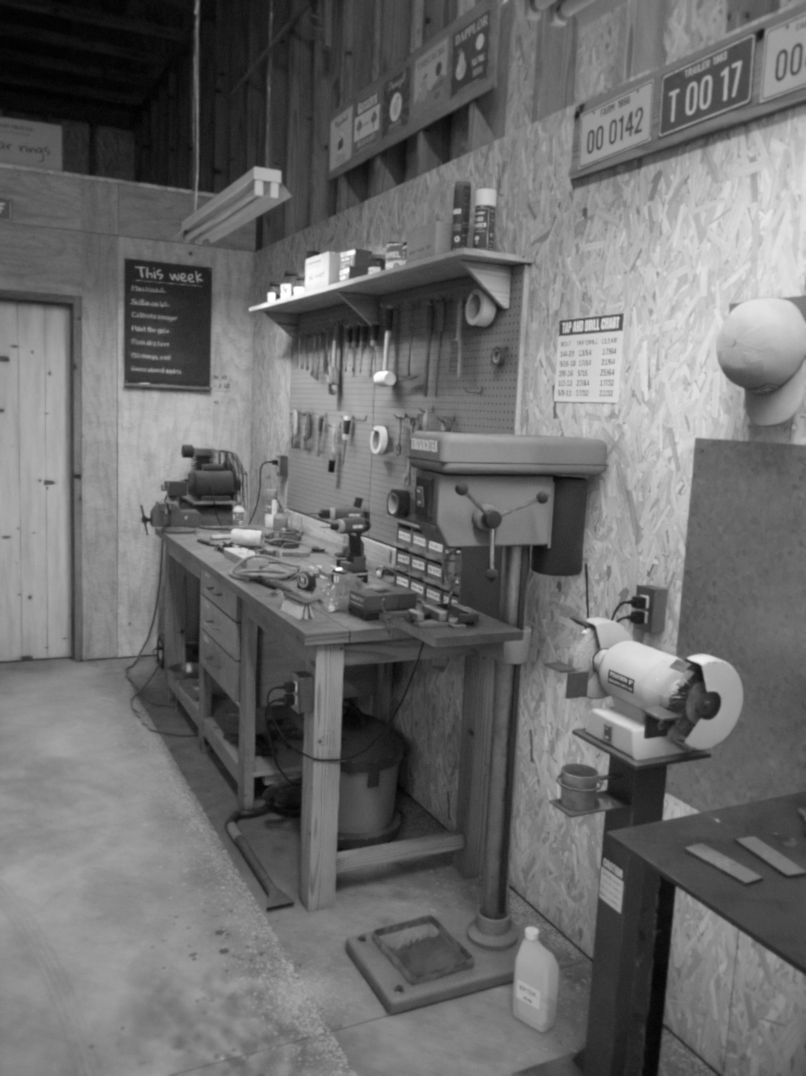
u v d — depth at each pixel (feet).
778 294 6.480
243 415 18.237
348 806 10.259
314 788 9.044
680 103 7.218
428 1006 7.854
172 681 15.107
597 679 6.784
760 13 6.896
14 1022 7.406
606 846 6.562
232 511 16.736
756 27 6.524
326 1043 7.327
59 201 16.221
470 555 9.388
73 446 17.019
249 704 11.135
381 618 7.667
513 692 8.231
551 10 5.847
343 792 10.231
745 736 6.829
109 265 16.740
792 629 6.421
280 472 16.250
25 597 17.226
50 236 16.240
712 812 5.230
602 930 6.622
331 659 8.922
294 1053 7.207
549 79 9.175
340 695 9.021
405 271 10.177
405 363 11.761
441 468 7.394
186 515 14.764
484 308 9.591
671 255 7.446
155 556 17.875
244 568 11.882
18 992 7.781
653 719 5.866
